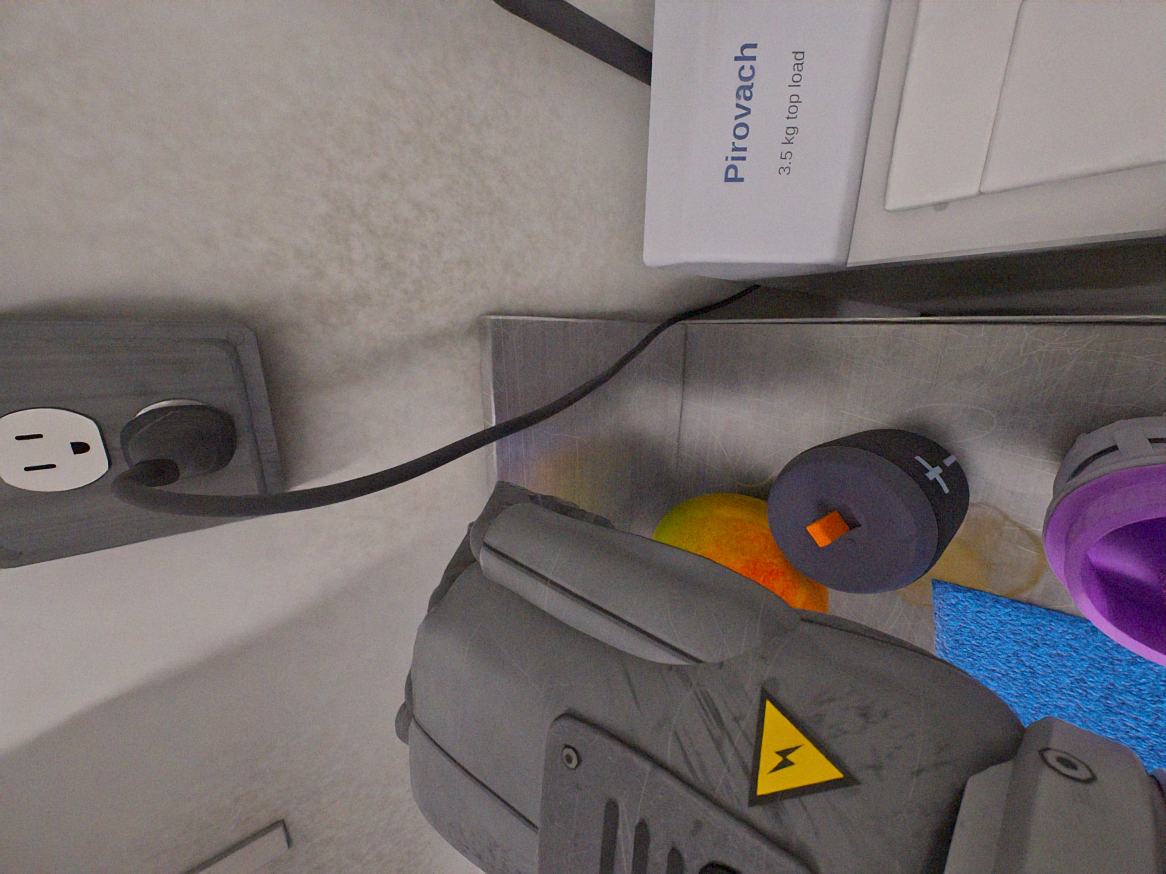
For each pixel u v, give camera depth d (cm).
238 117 19.2
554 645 6.9
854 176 26.6
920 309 68.3
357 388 25.0
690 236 27.5
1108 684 21.1
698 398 40.6
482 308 28.8
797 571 28.2
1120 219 18.8
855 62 24.3
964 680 5.3
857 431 29.4
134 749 22.0
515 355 29.2
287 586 25.0
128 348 16.1
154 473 13.0
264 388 20.0
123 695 21.2
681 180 27.0
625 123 32.8
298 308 22.3
